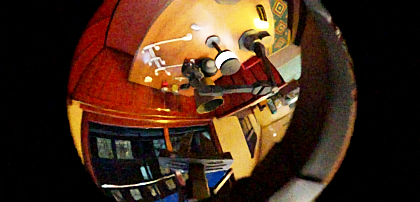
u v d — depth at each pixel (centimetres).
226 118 158.0
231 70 35.2
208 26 34.1
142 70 42.2
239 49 55.2
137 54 31.2
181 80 68.3
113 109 25.5
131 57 47.5
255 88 32.1
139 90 48.7
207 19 30.0
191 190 6.3
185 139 16.1
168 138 55.7
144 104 48.7
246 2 21.2
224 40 45.3
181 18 25.6
